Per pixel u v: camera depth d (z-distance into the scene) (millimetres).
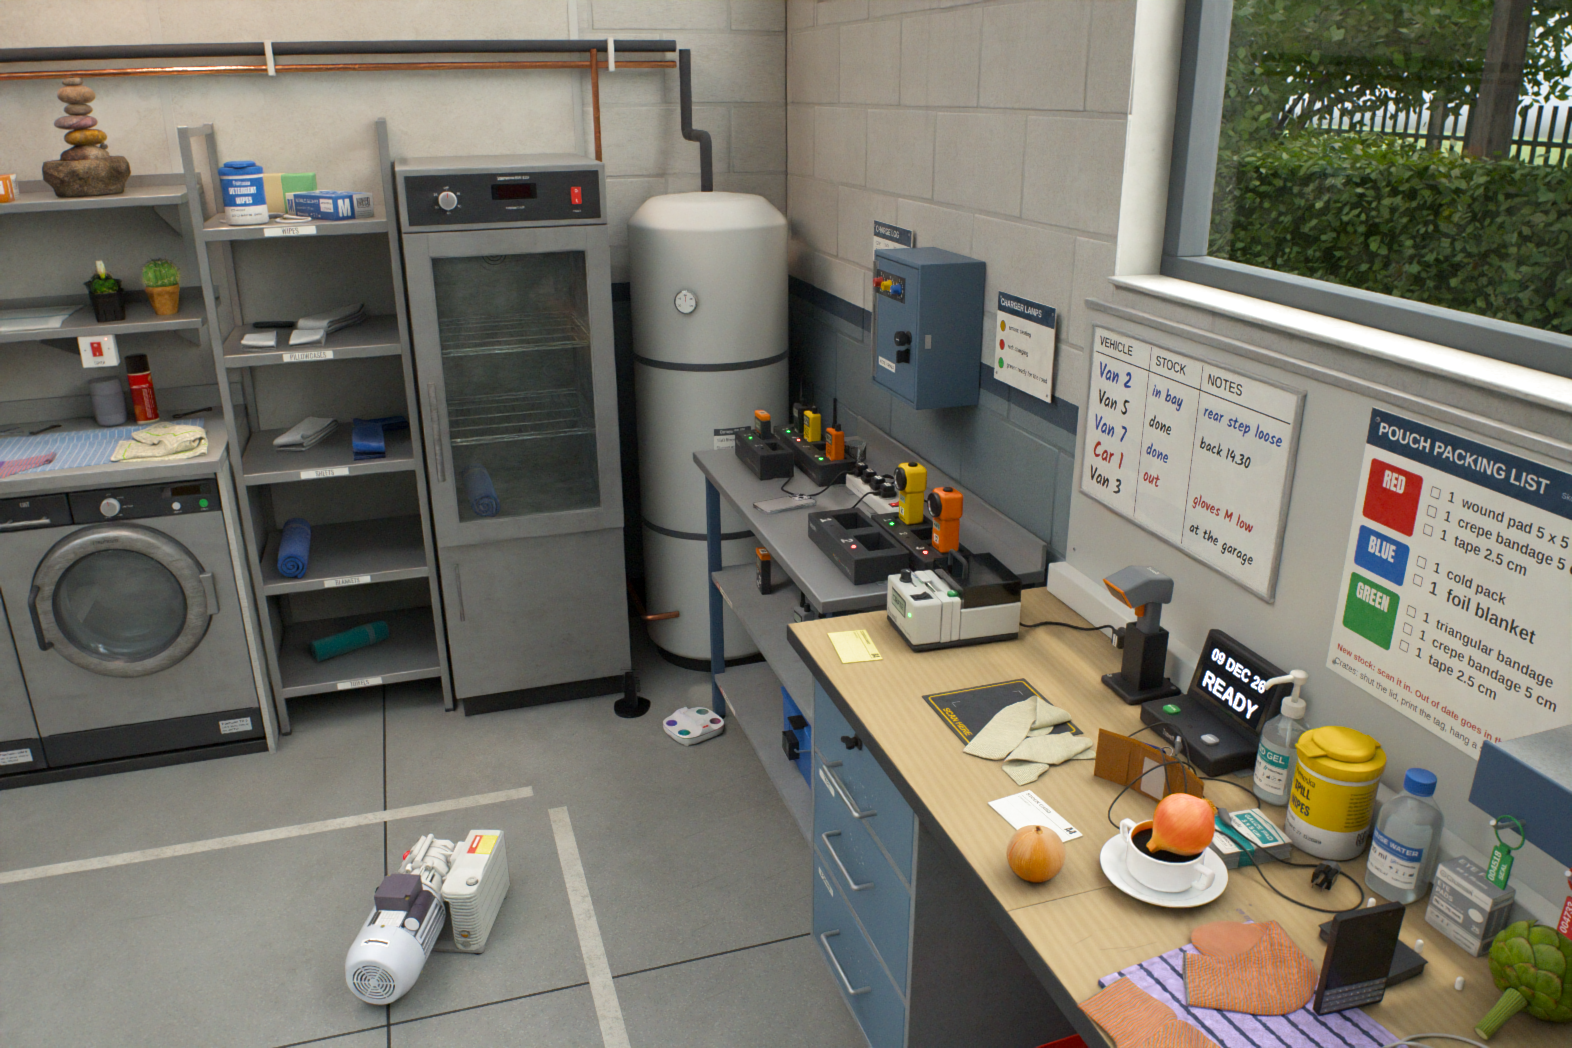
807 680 2804
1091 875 1535
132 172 3301
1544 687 1351
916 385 2708
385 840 3018
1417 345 1597
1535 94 9169
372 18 3367
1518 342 1485
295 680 3509
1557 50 9283
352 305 3549
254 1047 2342
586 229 3167
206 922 2704
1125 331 2089
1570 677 1315
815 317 3822
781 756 3114
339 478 3792
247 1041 2357
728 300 3441
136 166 3299
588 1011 2454
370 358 3696
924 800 1703
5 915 2707
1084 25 2171
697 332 3465
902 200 3059
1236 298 1950
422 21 3413
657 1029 2407
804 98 3680
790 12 3711
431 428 3216
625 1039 2379
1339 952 1251
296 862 2926
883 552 2452
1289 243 7627
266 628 3378
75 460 3052
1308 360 1724
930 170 2879
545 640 3568
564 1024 2418
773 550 2657
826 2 3404
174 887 2823
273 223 3079
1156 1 2018
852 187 3389
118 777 3282
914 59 2887
